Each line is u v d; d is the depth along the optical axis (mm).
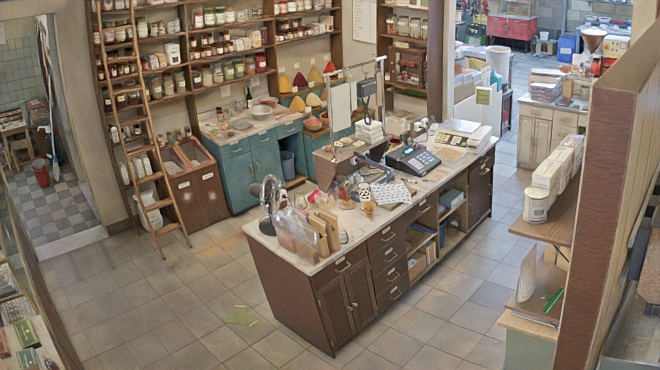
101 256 2186
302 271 2099
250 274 2836
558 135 5181
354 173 3187
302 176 4517
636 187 1528
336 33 5500
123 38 2820
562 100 5322
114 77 2718
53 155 2823
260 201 2245
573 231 1489
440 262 3546
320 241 2187
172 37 3454
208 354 1809
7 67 3129
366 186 2834
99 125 2628
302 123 4590
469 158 3774
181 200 3031
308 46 5210
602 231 1310
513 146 6127
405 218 2959
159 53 3263
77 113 2408
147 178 2653
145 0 3144
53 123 3298
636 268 1671
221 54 3875
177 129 3450
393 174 3364
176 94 3363
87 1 2450
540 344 1878
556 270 1791
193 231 3101
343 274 2345
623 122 1258
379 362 2263
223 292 2504
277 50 4757
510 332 1938
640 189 1685
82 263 1959
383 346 2430
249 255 3077
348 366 2158
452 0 4880
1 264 631
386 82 4998
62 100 2933
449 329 2716
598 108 1283
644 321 1917
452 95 5052
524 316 1974
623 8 10825
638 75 1400
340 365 2149
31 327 600
